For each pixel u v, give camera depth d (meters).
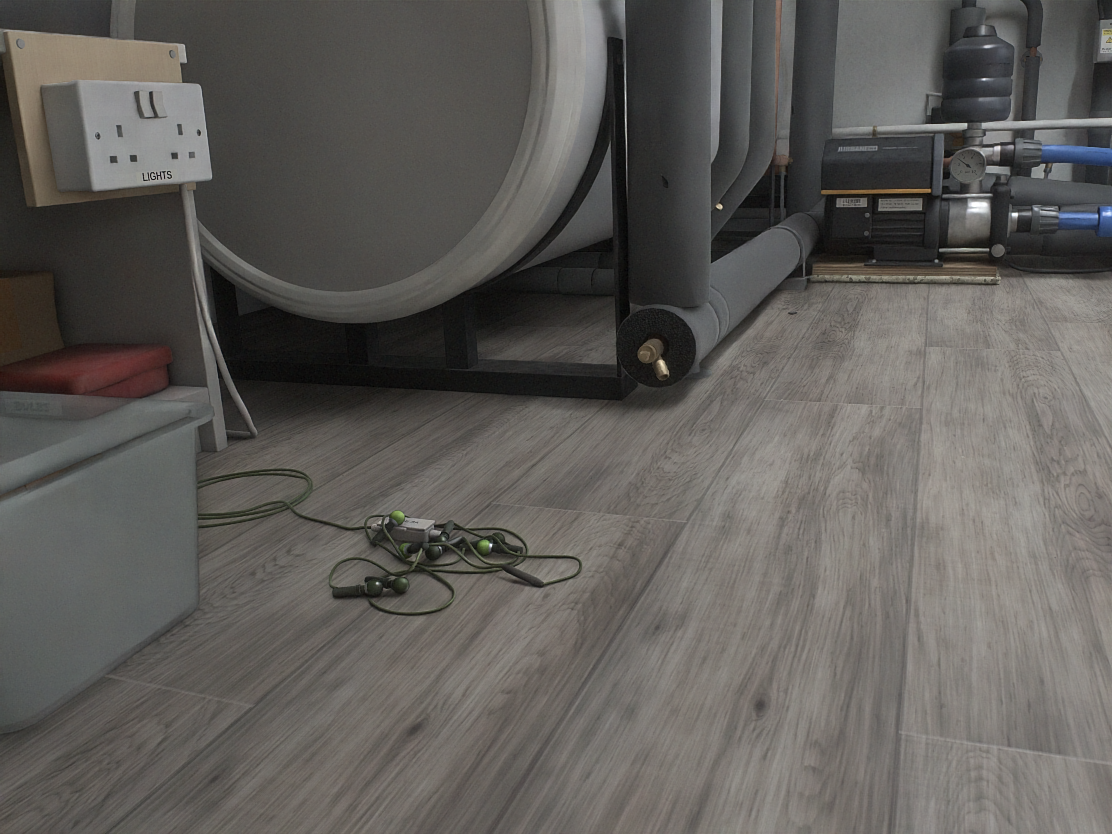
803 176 2.185
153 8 1.067
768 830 0.434
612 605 0.650
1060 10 2.278
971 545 0.714
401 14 0.968
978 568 0.677
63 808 0.467
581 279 1.610
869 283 1.883
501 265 1.090
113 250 0.989
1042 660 0.558
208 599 0.683
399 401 1.181
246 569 0.729
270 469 0.946
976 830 0.426
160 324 0.994
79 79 0.803
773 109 1.653
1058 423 0.985
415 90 0.985
